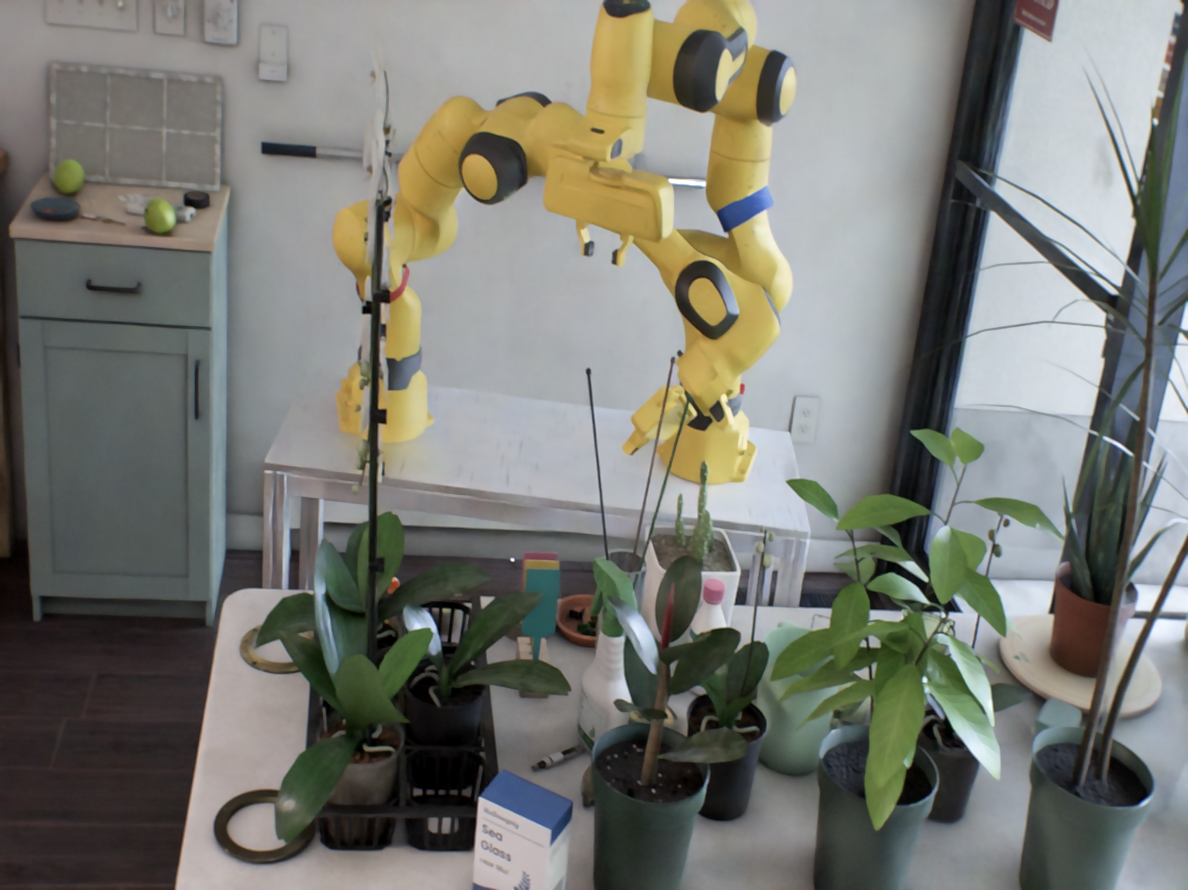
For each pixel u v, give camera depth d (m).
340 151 3.615
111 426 3.431
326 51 3.568
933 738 2.040
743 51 2.244
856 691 1.769
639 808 1.751
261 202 3.676
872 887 1.845
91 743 3.238
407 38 3.582
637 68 2.059
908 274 3.975
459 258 3.794
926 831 2.038
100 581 3.560
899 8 3.715
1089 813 1.834
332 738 1.830
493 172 2.398
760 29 3.688
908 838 1.827
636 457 2.849
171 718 3.346
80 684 3.411
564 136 2.380
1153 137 1.456
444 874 1.855
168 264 3.313
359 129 3.644
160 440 3.459
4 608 3.633
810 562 4.238
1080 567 2.302
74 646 3.533
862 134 3.819
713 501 2.731
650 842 1.776
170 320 3.359
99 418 3.420
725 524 2.677
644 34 2.050
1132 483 1.727
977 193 3.653
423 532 4.056
